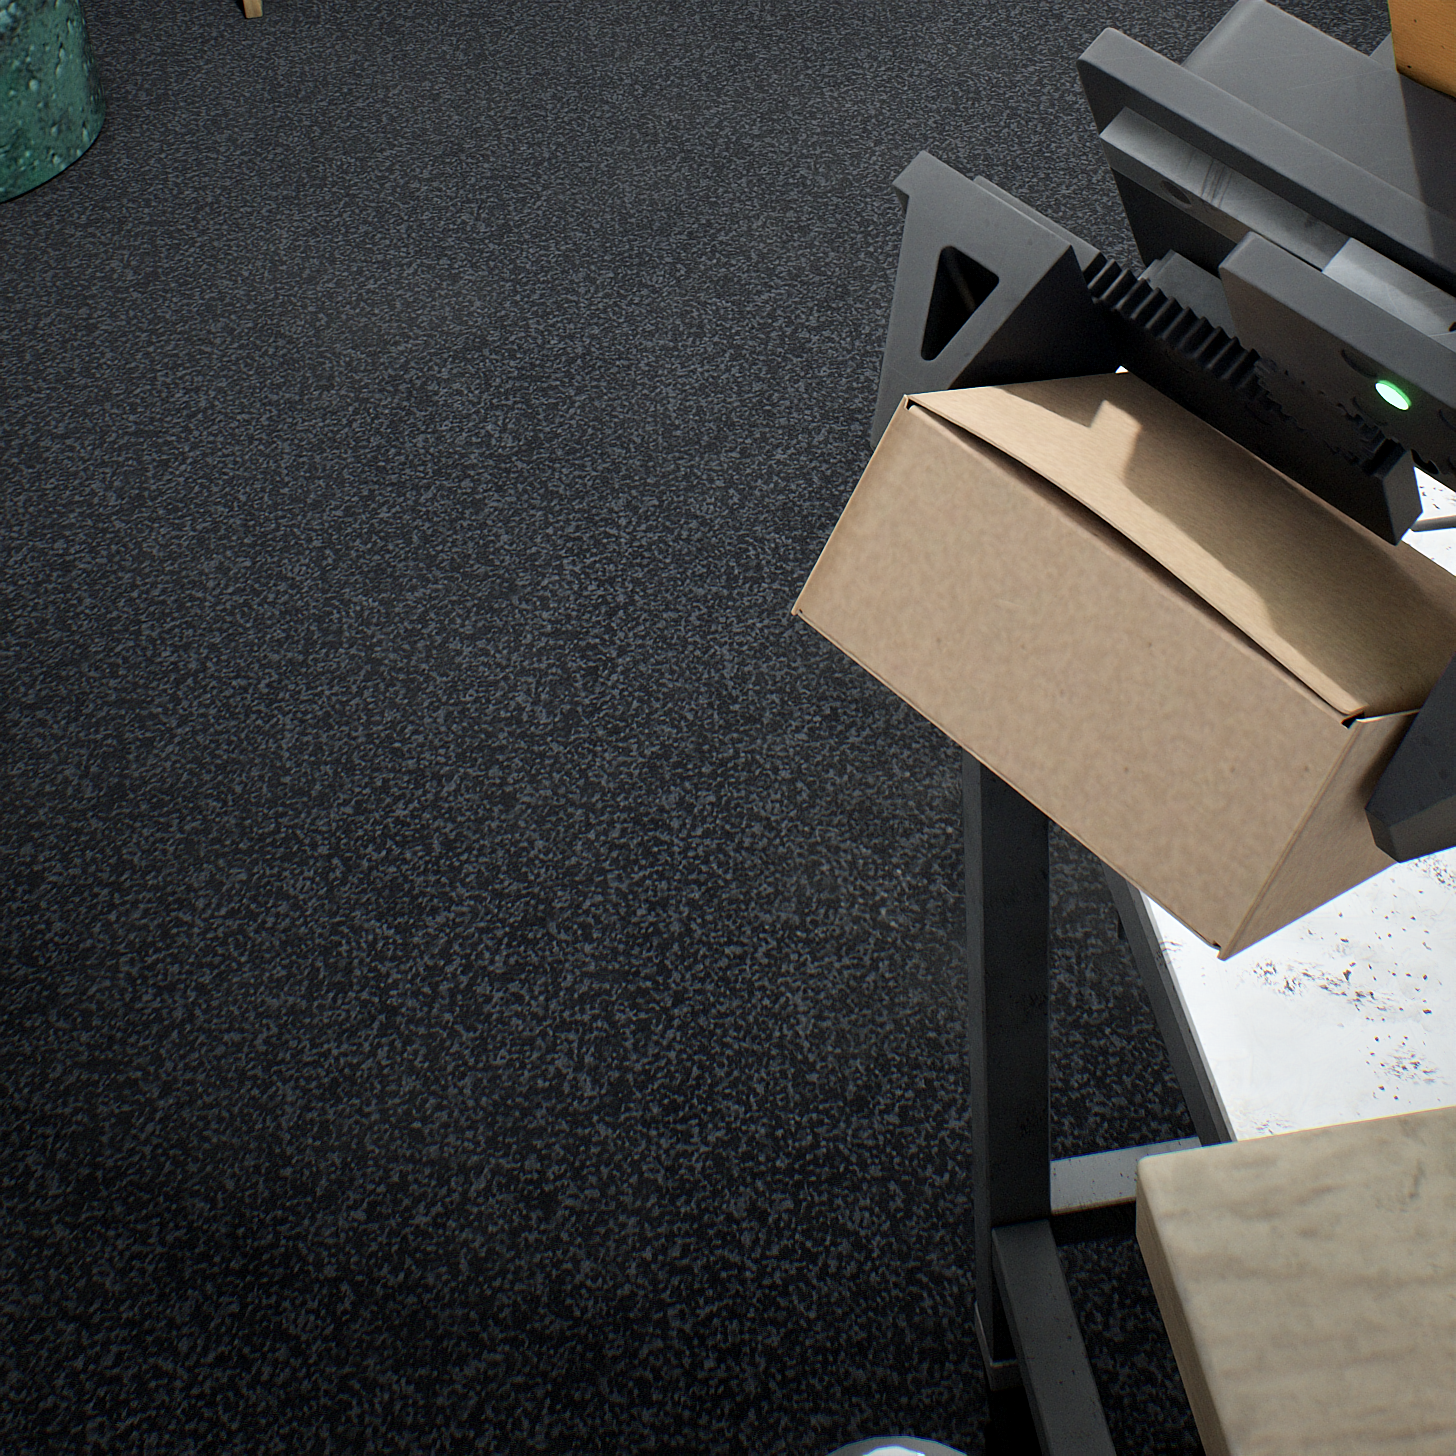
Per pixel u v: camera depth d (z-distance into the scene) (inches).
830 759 78.28
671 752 78.88
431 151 107.76
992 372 16.54
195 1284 65.25
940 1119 67.80
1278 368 15.63
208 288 100.47
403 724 80.51
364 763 79.26
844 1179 66.52
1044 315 16.67
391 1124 68.65
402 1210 66.55
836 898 73.91
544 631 83.55
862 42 113.18
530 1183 66.95
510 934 73.53
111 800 78.67
